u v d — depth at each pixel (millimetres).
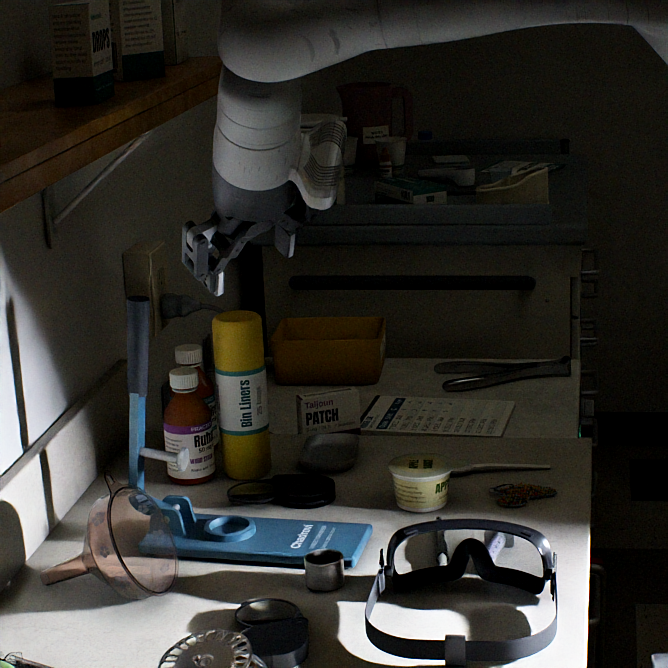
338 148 1247
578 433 2062
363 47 1097
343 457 1823
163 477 1789
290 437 1905
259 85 1159
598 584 1698
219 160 1230
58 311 1718
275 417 2145
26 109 1337
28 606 1460
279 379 2279
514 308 2502
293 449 1863
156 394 2112
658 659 1328
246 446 1752
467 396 2196
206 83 1476
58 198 1713
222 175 1240
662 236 4090
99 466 1803
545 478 1730
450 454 1821
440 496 1651
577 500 1661
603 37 3956
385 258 2515
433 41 1093
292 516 1658
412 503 1648
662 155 4023
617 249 4124
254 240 2514
